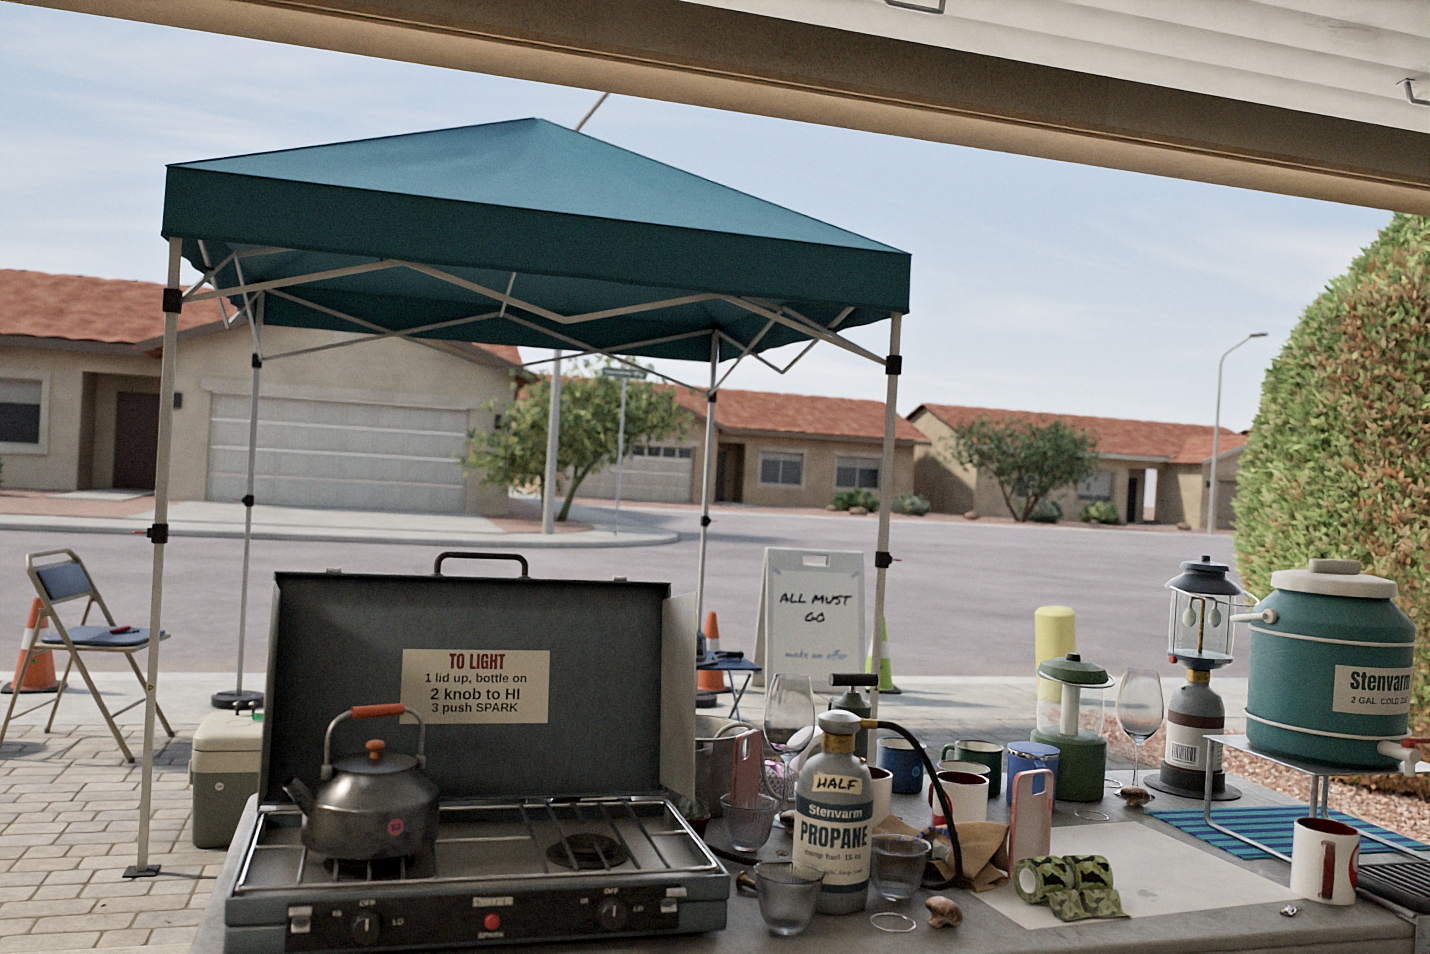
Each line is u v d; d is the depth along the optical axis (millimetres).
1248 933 1434
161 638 4790
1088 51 2364
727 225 3931
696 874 1371
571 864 1371
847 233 4085
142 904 3136
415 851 1300
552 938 1256
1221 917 1483
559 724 1599
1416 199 3038
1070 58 2391
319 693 1515
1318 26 2269
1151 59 2393
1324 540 5123
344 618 1539
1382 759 1711
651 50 2328
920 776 1991
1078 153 2801
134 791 4131
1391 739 1707
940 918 1385
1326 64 2409
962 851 1552
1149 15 2234
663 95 2545
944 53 2512
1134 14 2234
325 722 1512
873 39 2464
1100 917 1450
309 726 1506
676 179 4387
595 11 2294
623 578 1634
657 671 1650
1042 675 2035
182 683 6006
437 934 1218
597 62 2329
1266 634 1793
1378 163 2854
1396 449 4963
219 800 3590
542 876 1268
